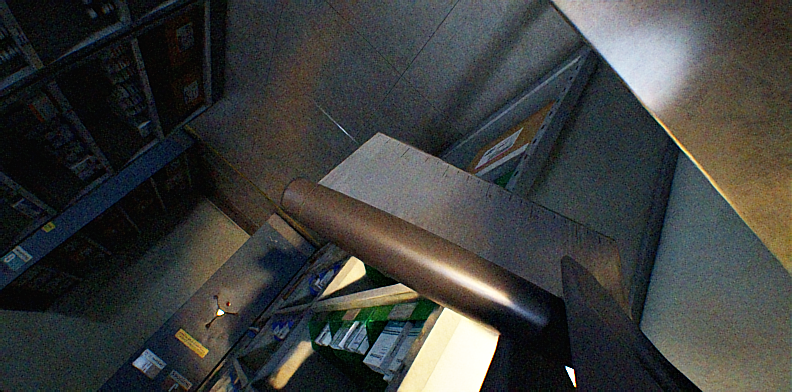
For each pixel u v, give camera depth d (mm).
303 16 1548
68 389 3493
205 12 1689
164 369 2892
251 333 2871
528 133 980
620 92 917
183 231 4330
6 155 1818
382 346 707
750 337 518
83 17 1330
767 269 565
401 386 451
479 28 1150
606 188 771
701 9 160
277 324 2207
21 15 1243
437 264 131
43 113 1403
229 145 3112
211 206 4546
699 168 208
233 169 3496
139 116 2029
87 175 1947
